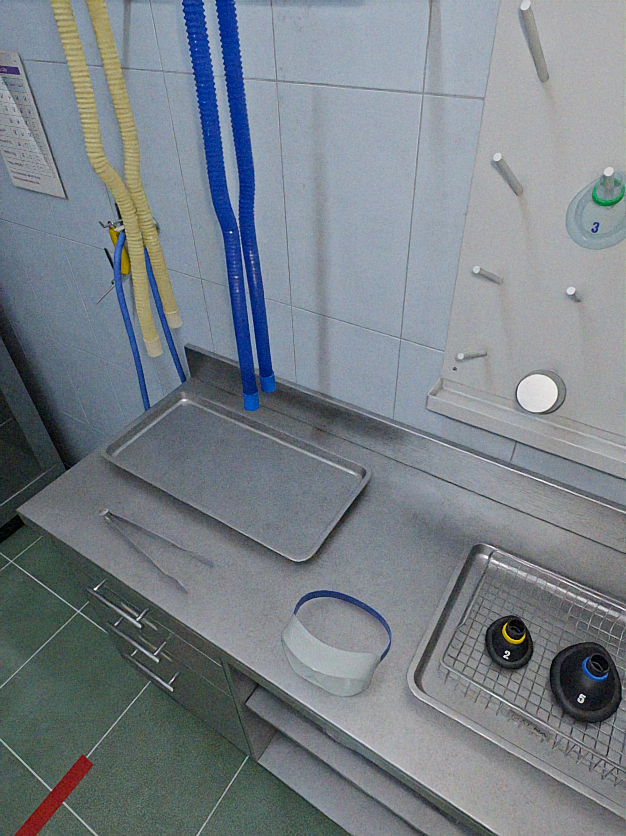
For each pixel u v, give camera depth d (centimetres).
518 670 82.3
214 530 104.6
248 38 82.5
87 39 99.5
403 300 94.7
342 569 97.2
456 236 82.6
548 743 74.7
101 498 111.7
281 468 116.2
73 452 232.0
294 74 81.8
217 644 87.3
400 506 107.8
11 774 152.5
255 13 79.7
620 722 76.4
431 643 85.3
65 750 156.8
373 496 110.0
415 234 86.1
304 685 82.0
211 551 100.9
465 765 73.3
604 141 64.5
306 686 81.8
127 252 127.4
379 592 93.5
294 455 119.1
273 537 102.5
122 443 122.5
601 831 67.4
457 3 65.5
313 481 113.1
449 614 89.5
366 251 93.0
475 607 90.4
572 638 85.8
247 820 142.8
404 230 86.8
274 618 90.4
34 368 202.3
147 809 145.3
